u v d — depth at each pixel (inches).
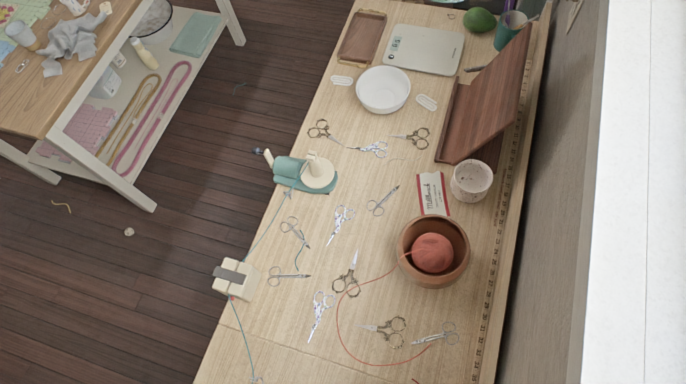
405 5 52.18
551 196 30.72
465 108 43.57
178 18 93.14
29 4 65.81
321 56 95.78
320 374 34.41
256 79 94.50
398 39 48.83
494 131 34.44
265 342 35.91
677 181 16.71
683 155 17.18
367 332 35.52
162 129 79.99
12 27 59.63
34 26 63.97
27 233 82.34
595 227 16.19
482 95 40.33
